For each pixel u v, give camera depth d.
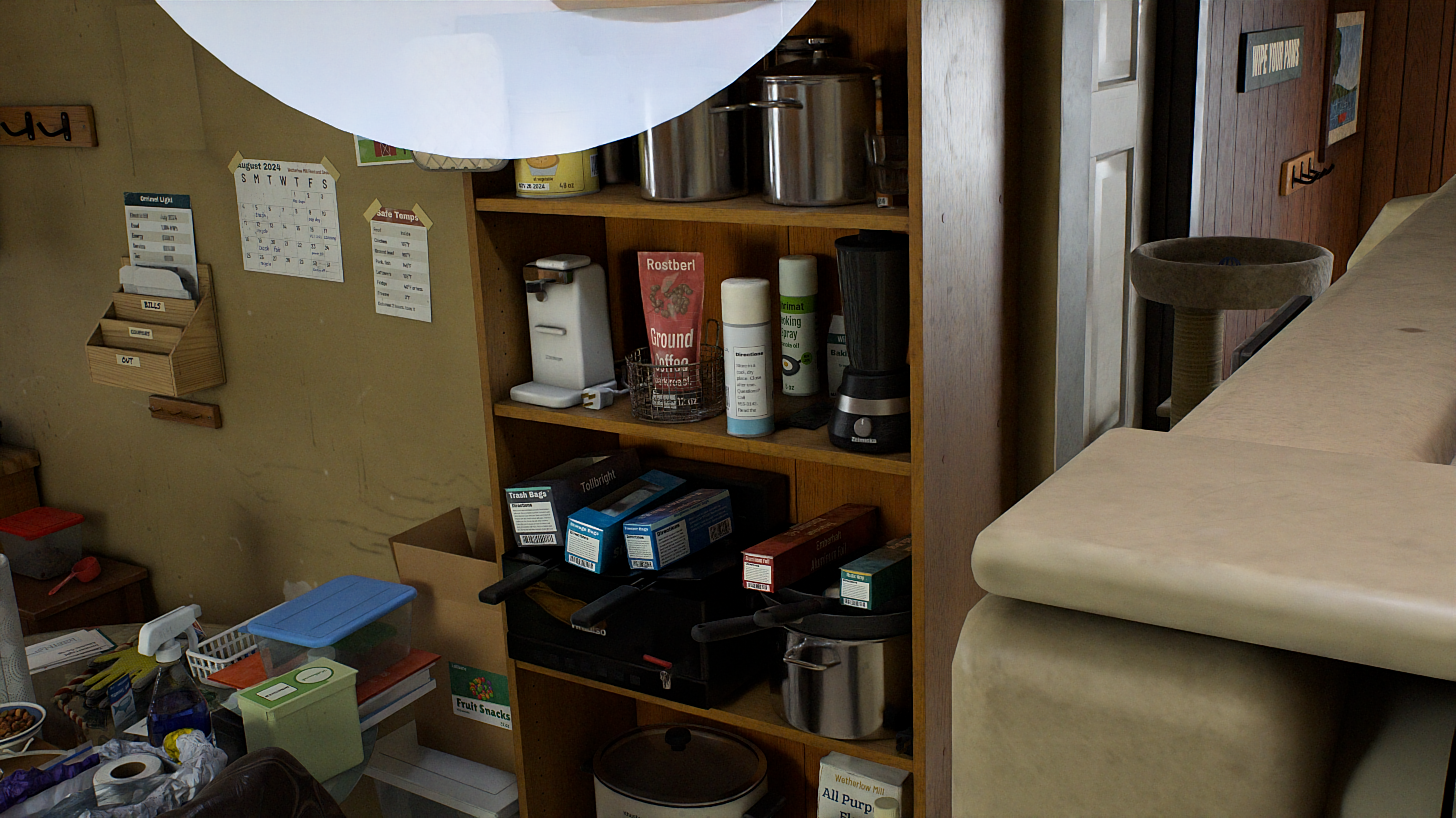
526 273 2.096
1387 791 0.222
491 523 2.607
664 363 2.002
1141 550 0.224
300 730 2.053
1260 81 3.336
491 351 2.112
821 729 1.940
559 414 2.062
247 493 3.017
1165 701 0.224
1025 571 0.231
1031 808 0.240
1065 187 1.927
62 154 3.074
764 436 1.904
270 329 2.847
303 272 2.751
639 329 2.324
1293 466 0.261
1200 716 0.221
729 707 2.042
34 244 3.212
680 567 2.046
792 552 1.942
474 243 2.064
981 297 1.851
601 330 2.122
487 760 2.464
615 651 2.068
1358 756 0.225
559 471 2.269
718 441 1.920
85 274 3.136
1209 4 2.918
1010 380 1.970
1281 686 0.218
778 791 2.406
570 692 2.367
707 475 2.240
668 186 1.893
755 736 2.404
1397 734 0.225
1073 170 1.947
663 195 1.901
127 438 3.203
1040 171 1.916
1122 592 0.223
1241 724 0.218
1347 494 0.245
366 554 2.858
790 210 1.780
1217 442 0.276
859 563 1.869
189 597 3.225
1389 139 4.656
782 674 1.970
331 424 2.818
